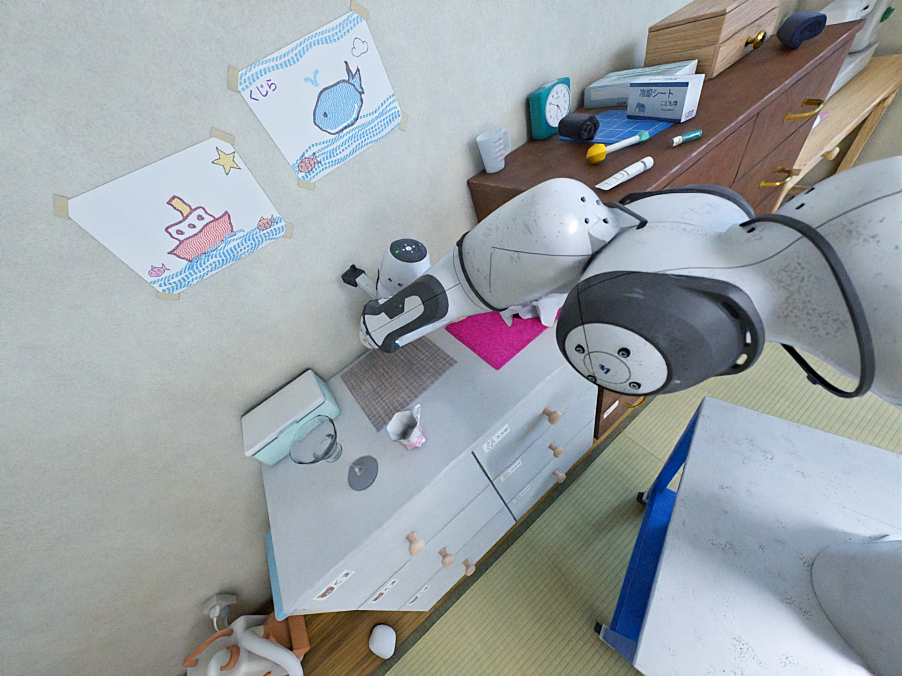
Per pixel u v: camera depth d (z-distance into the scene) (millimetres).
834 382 1109
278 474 705
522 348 716
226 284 623
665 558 435
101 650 888
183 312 605
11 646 732
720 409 538
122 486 699
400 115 652
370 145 648
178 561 890
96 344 554
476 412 646
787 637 357
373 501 589
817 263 153
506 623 966
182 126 485
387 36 576
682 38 728
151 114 461
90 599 790
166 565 873
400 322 436
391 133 660
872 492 412
